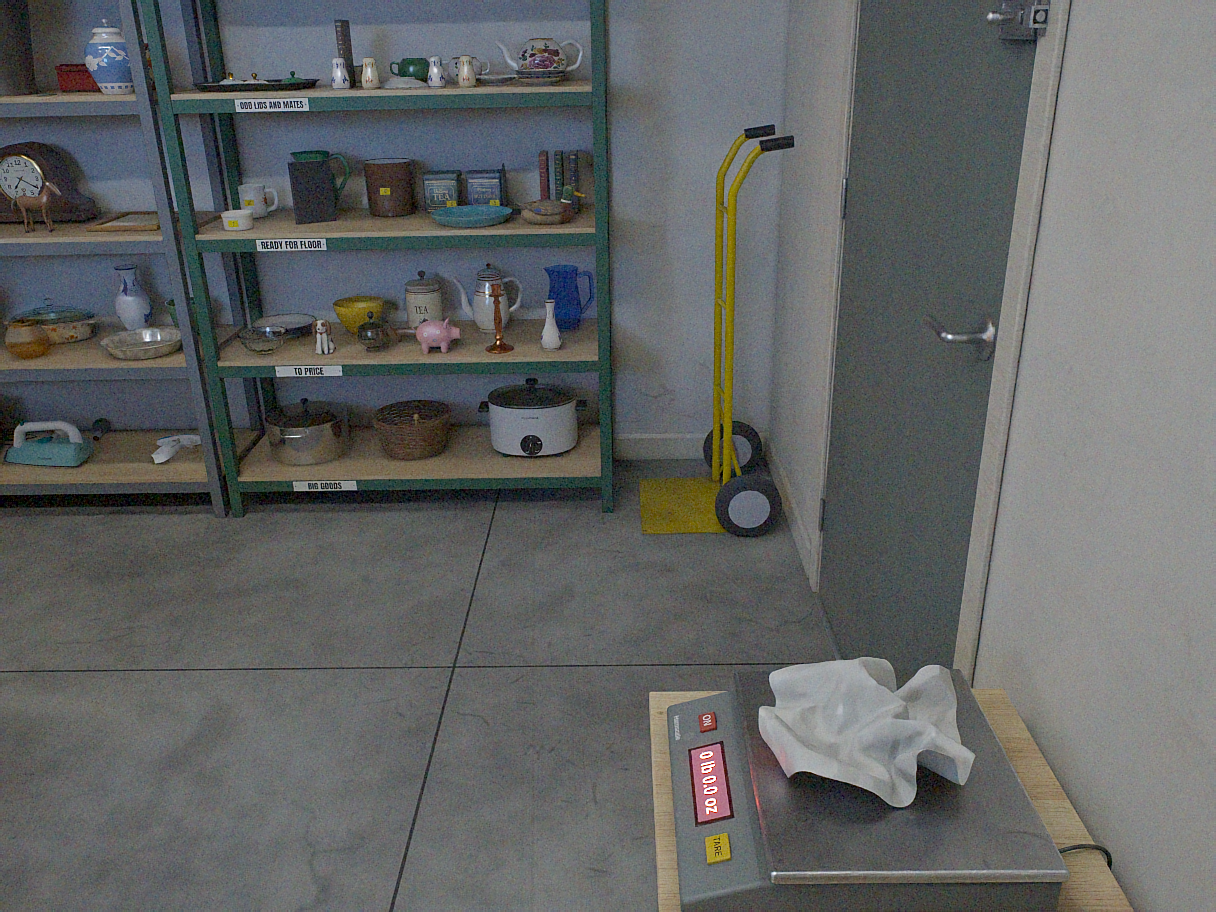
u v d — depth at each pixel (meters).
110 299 3.451
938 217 1.667
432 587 2.827
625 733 2.222
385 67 3.154
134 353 3.079
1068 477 1.191
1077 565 1.170
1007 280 1.336
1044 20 1.206
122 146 3.255
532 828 1.961
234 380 3.559
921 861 0.954
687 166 3.261
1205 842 0.918
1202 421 0.914
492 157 3.256
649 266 3.387
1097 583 1.121
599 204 2.867
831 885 0.961
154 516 3.285
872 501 2.137
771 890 0.963
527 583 2.837
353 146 3.247
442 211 3.082
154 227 2.993
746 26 3.098
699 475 3.503
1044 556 1.262
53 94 2.854
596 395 3.566
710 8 3.080
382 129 3.226
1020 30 1.276
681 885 0.990
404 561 2.970
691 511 3.225
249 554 3.029
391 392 3.570
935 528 1.706
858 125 2.216
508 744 2.195
